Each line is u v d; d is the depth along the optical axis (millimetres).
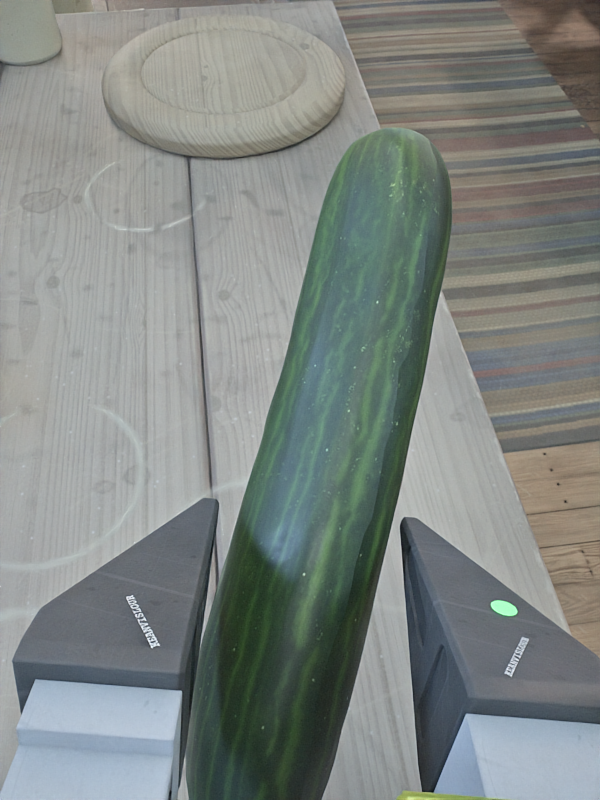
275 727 137
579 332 1430
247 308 400
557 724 103
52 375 368
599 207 1683
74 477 330
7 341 382
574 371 1366
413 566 146
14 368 370
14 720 264
